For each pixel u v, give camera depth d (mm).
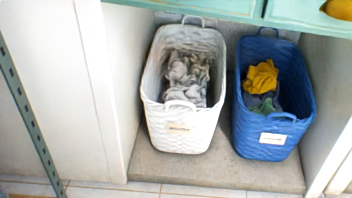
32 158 970
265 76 1209
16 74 631
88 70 735
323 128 1038
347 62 914
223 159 1154
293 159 1210
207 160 1139
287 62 1329
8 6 629
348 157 1028
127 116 983
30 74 747
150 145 1143
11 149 938
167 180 1083
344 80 922
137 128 1176
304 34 1329
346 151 959
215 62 1305
